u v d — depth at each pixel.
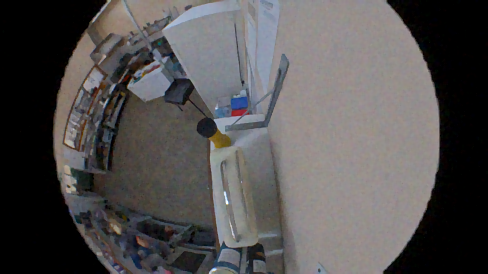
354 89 0.056
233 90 1.521
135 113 2.679
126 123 2.577
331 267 0.051
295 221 0.185
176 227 1.481
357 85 0.052
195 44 0.777
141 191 1.884
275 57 0.207
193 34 0.677
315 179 0.124
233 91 1.542
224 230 0.188
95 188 1.702
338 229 0.068
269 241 0.286
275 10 0.130
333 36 0.056
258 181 0.362
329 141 0.095
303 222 0.150
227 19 0.610
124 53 2.399
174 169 2.080
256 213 0.325
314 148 0.125
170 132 2.375
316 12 0.057
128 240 0.707
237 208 0.203
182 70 2.779
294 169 0.194
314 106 0.114
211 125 0.244
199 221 1.723
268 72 0.282
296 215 0.182
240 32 0.741
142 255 0.590
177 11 1.965
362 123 0.055
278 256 0.259
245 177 0.233
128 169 2.062
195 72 1.100
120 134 2.451
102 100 1.919
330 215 0.086
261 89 0.434
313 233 0.113
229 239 0.178
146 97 2.605
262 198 0.342
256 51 0.399
